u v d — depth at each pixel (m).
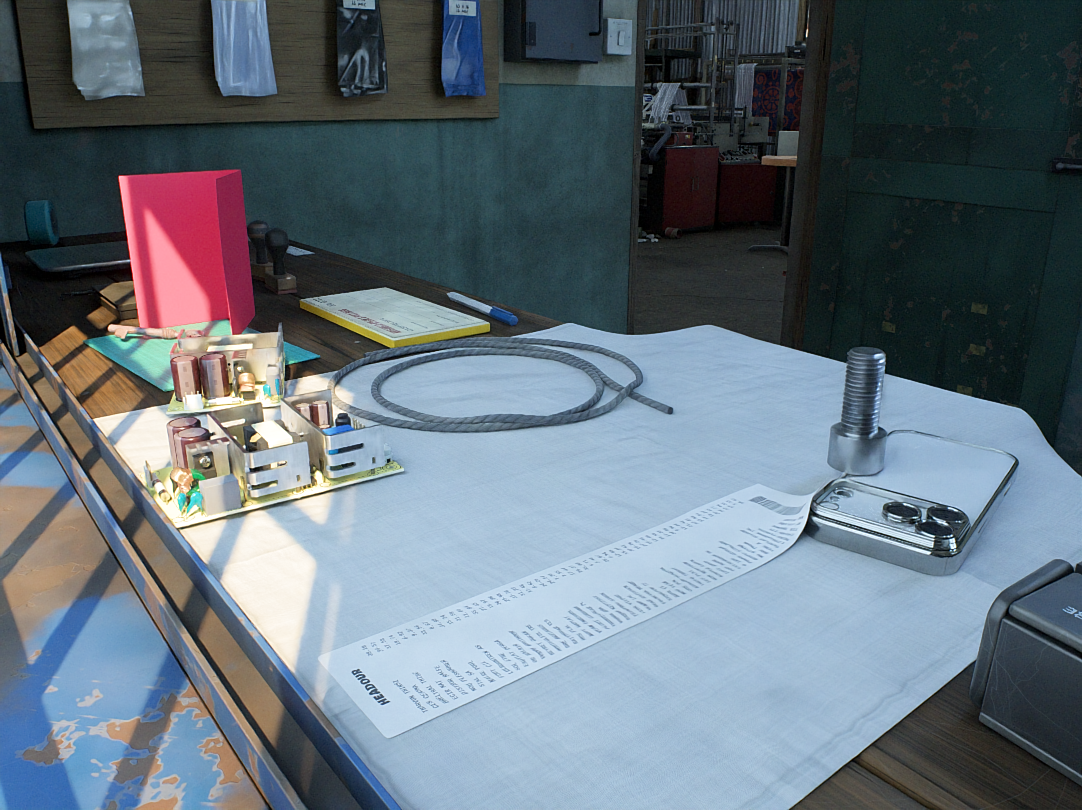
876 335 2.857
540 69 2.095
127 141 1.571
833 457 0.465
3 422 0.563
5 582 0.373
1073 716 0.258
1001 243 2.480
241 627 0.319
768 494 0.462
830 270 2.935
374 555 0.401
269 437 0.461
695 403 0.603
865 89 2.697
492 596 0.368
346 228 1.893
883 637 0.340
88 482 0.432
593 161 2.277
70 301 0.914
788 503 0.449
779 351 0.723
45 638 0.335
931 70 2.524
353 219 1.897
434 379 0.655
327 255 1.184
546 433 0.547
